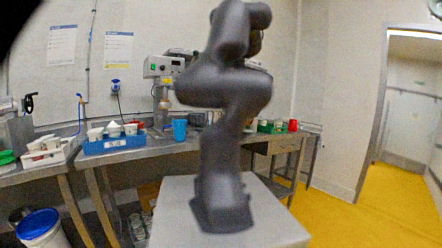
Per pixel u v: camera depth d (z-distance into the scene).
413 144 3.222
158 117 0.923
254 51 0.603
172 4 0.929
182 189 0.571
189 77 0.353
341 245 1.226
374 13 1.105
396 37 2.170
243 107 0.371
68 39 0.588
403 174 3.139
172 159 1.452
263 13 0.395
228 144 0.407
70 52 0.638
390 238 1.236
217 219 0.390
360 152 1.722
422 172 3.110
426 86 2.621
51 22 0.447
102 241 0.788
